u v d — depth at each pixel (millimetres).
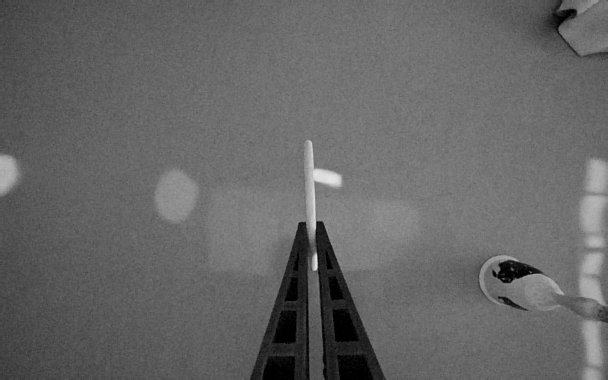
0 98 425
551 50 391
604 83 382
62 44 430
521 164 376
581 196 368
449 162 381
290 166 391
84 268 390
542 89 386
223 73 411
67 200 402
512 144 380
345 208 381
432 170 381
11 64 430
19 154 413
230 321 372
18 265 395
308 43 410
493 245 366
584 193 368
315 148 392
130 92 415
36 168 410
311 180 118
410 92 394
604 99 380
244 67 411
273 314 77
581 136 376
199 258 384
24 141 415
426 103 392
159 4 429
